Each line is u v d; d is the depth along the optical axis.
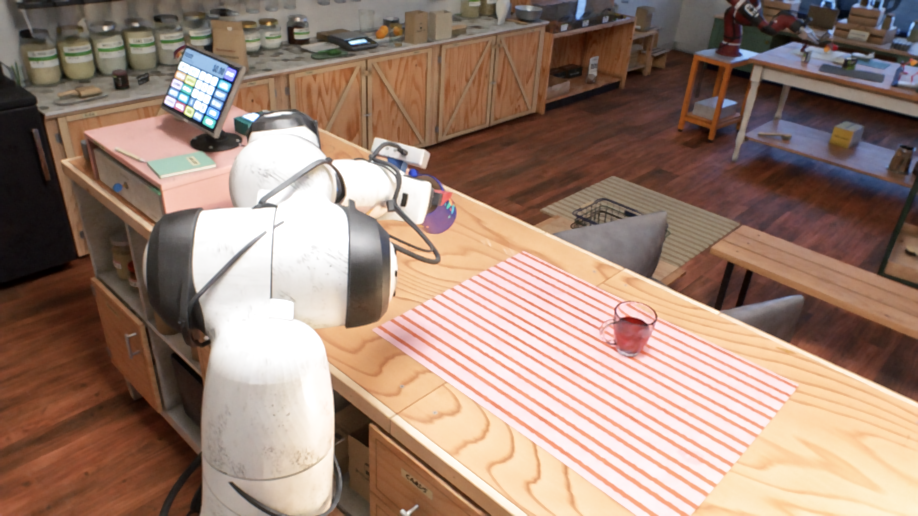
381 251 0.606
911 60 4.703
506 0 5.241
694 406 1.366
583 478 1.191
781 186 4.903
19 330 3.006
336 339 1.483
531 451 1.238
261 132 0.792
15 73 3.429
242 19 4.192
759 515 1.145
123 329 2.314
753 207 4.567
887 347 3.284
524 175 4.798
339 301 0.597
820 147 5.066
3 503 2.239
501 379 1.401
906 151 4.646
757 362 1.502
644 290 1.729
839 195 4.826
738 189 4.811
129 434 2.527
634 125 5.858
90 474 2.360
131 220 1.912
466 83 5.097
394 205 0.991
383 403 1.323
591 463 1.220
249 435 0.535
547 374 1.423
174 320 0.574
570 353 1.489
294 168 0.645
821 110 6.560
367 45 4.388
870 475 1.236
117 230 2.385
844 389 1.440
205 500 0.583
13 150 2.977
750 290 3.658
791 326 2.288
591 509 1.135
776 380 1.451
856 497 1.190
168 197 1.772
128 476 2.363
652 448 1.260
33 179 3.080
